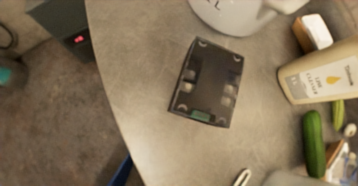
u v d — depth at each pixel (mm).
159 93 199
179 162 191
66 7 433
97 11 196
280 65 250
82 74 998
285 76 223
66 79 965
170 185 184
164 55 207
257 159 215
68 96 954
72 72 982
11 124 788
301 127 244
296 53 268
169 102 200
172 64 208
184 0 228
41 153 836
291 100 232
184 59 211
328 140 264
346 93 126
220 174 200
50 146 866
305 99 201
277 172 220
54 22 462
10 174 704
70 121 934
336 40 272
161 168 186
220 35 230
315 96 179
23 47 830
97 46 190
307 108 254
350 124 261
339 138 280
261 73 237
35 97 884
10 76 672
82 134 943
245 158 211
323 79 154
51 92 924
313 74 167
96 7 196
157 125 193
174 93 182
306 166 215
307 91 189
